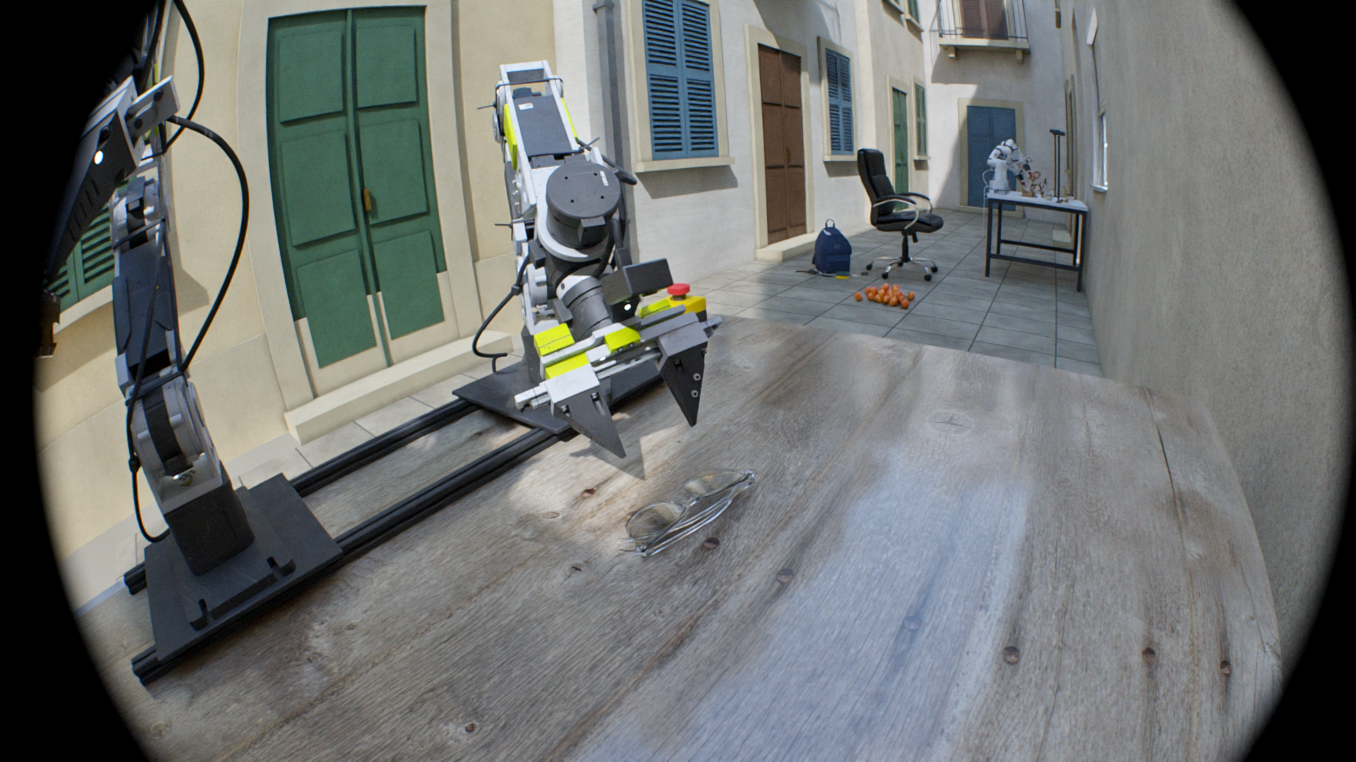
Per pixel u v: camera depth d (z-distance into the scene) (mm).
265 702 262
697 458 576
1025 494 460
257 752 219
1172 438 504
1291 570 294
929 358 793
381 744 256
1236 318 625
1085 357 2693
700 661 333
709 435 621
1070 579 348
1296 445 352
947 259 5352
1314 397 312
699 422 652
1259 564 279
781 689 307
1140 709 221
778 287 4407
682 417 667
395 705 288
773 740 272
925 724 265
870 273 4773
